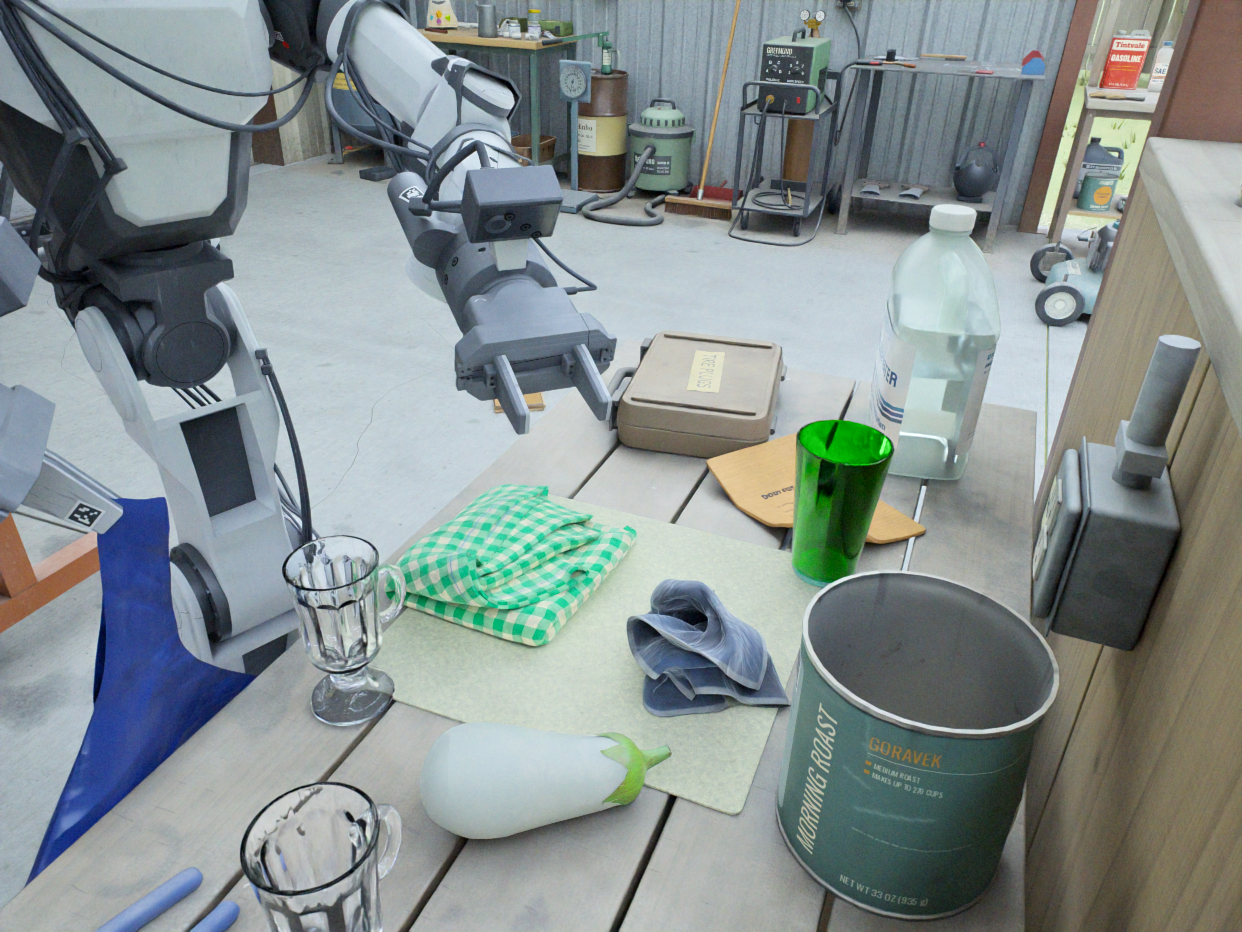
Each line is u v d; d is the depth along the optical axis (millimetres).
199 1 925
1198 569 534
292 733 725
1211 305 619
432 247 755
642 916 599
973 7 5038
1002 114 5209
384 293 4128
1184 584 554
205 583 1197
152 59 916
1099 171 4835
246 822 653
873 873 590
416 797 675
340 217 5183
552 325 695
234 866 623
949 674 676
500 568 853
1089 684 750
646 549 952
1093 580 611
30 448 545
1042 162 5121
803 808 617
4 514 519
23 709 1904
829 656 675
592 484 1067
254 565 1229
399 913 596
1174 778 496
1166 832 491
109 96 905
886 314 1119
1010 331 3936
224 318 1169
